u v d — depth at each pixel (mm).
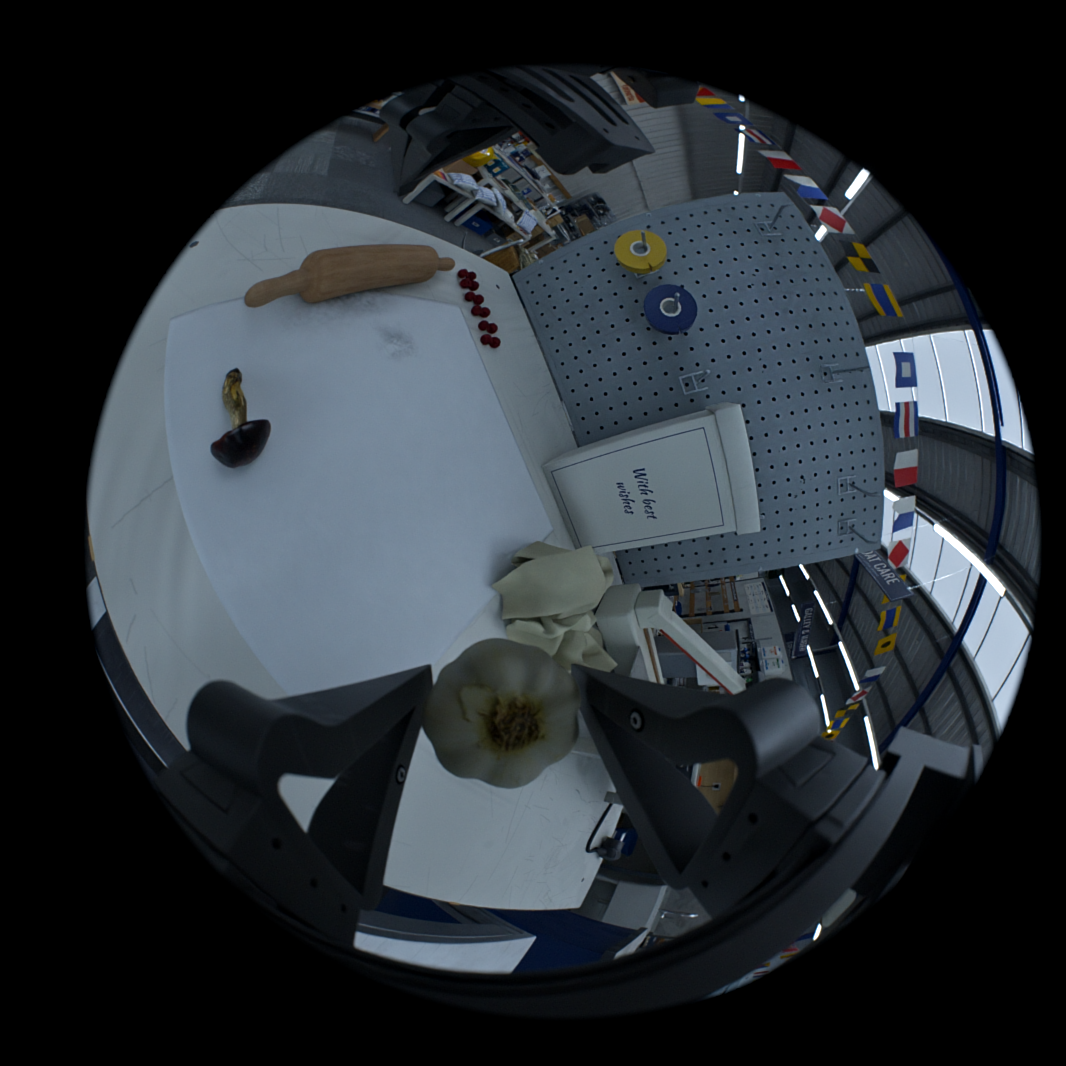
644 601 378
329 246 91
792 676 2560
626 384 381
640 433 278
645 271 248
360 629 133
